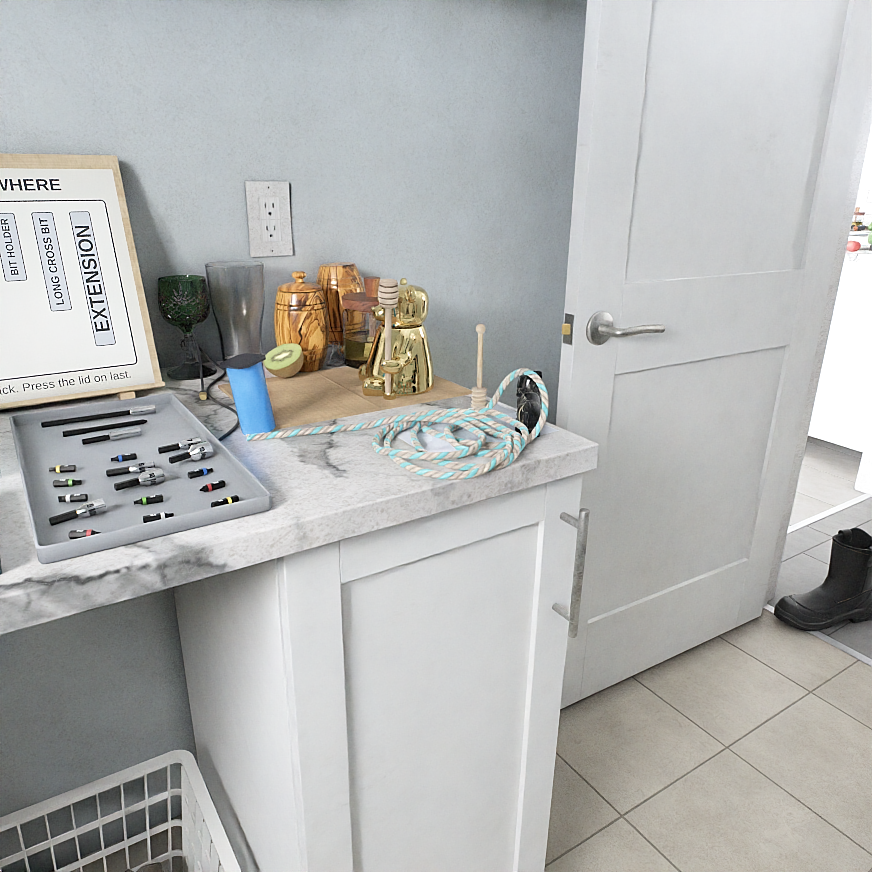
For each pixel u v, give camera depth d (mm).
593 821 1366
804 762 1509
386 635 750
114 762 1255
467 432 831
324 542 635
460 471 721
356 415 886
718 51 1285
